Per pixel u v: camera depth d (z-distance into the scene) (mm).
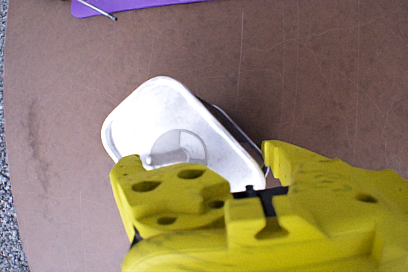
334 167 63
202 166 70
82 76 272
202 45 248
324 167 63
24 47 291
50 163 277
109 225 261
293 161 104
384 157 215
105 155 263
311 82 229
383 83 216
